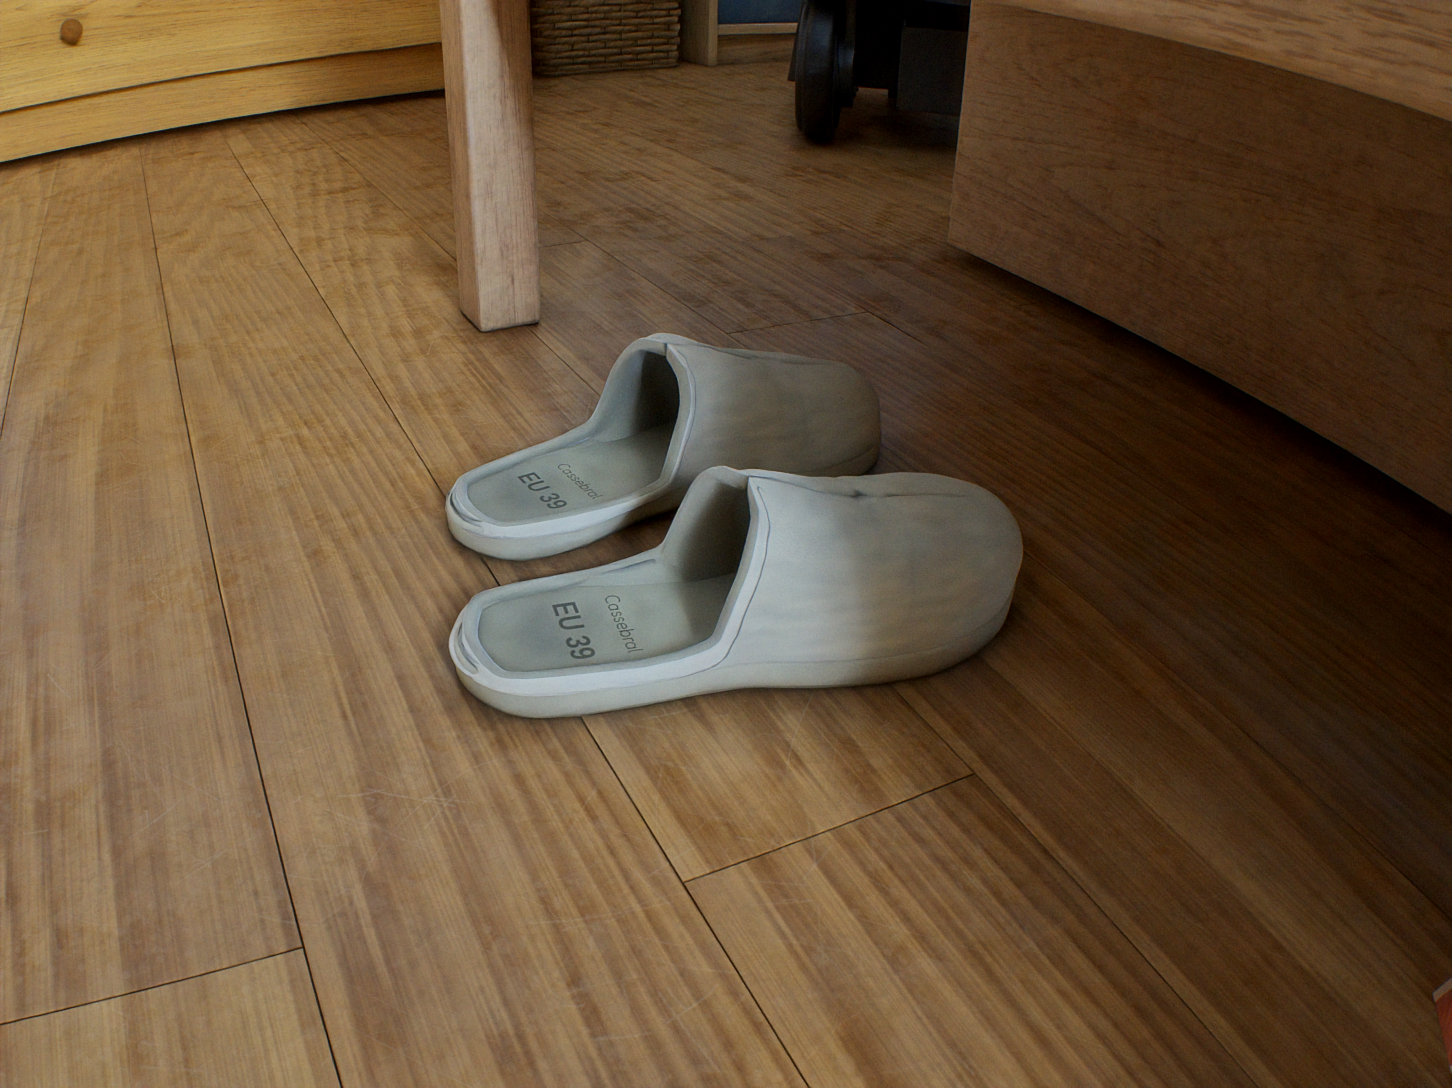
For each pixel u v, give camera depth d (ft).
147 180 4.325
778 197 3.536
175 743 1.402
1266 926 1.035
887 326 2.514
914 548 1.384
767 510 1.346
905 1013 1.010
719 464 1.791
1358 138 1.636
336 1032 1.034
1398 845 1.096
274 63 5.153
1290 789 1.199
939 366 2.309
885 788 1.272
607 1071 0.985
